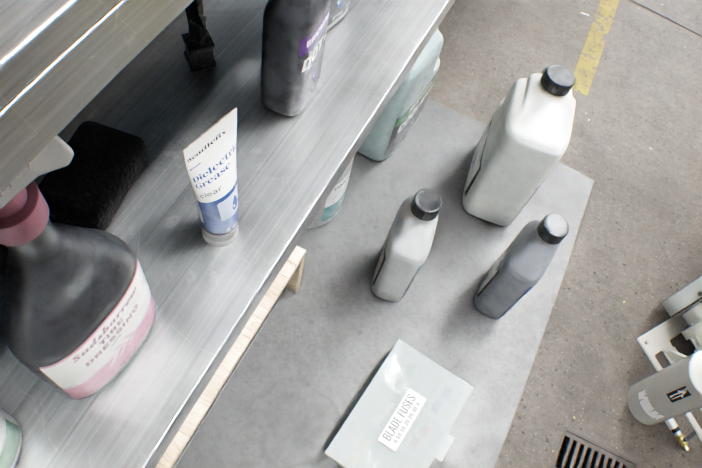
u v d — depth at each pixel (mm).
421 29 706
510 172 931
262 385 866
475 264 1017
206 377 483
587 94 2527
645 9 2918
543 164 891
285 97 584
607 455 1757
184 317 492
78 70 154
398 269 858
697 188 2354
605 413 1824
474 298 977
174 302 498
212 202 462
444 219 1053
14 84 134
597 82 2576
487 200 1008
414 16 716
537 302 996
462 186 1094
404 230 814
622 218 2218
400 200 1060
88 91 163
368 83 650
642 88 2605
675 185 2343
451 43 2560
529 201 1099
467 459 852
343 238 1007
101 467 425
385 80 656
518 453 1728
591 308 2006
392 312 952
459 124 1168
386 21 704
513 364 935
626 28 2809
